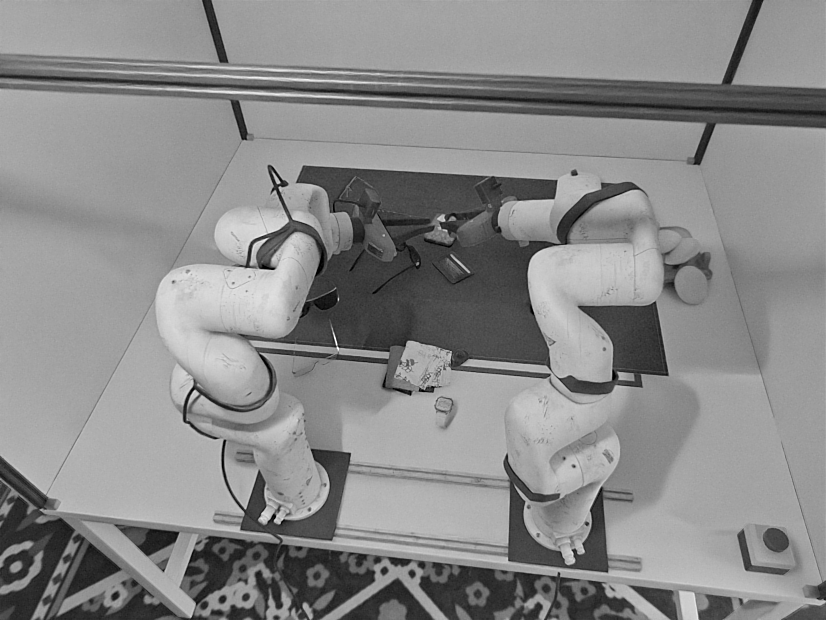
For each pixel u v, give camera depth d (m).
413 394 1.373
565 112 0.430
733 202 1.627
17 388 1.133
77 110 1.237
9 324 1.102
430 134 1.969
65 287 1.242
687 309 1.524
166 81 0.450
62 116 1.195
